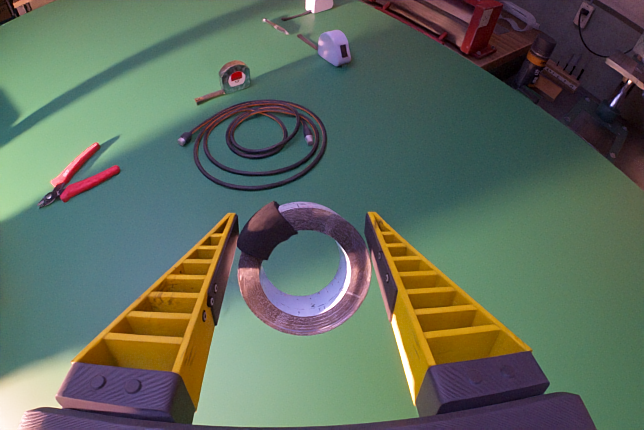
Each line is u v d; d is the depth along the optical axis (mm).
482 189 484
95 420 59
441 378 83
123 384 75
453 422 64
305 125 513
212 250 139
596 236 453
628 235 461
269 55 645
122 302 342
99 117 511
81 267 359
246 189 442
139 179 442
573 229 456
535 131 586
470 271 403
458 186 482
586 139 806
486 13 731
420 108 582
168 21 726
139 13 756
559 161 544
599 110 889
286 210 152
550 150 559
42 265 352
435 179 486
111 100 539
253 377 314
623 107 965
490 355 104
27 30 722
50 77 580
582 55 999
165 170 455
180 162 465
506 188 490
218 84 577
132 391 73
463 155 522
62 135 482
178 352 88
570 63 1051
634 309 382
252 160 477
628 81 771
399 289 118
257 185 452
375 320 360
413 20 907
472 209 460
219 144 491
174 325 102
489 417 65
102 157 460
